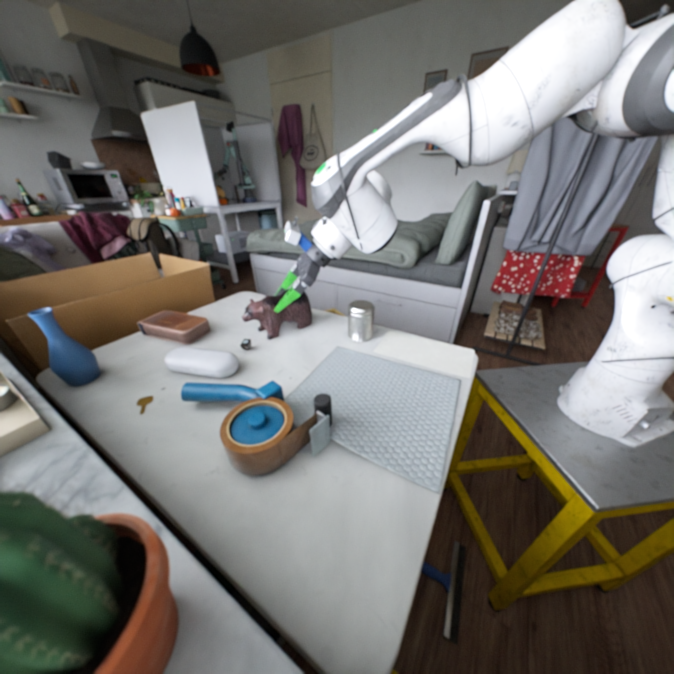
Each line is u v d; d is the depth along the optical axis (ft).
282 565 0.896
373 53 8.955
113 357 1.966
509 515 3.196
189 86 11.733
